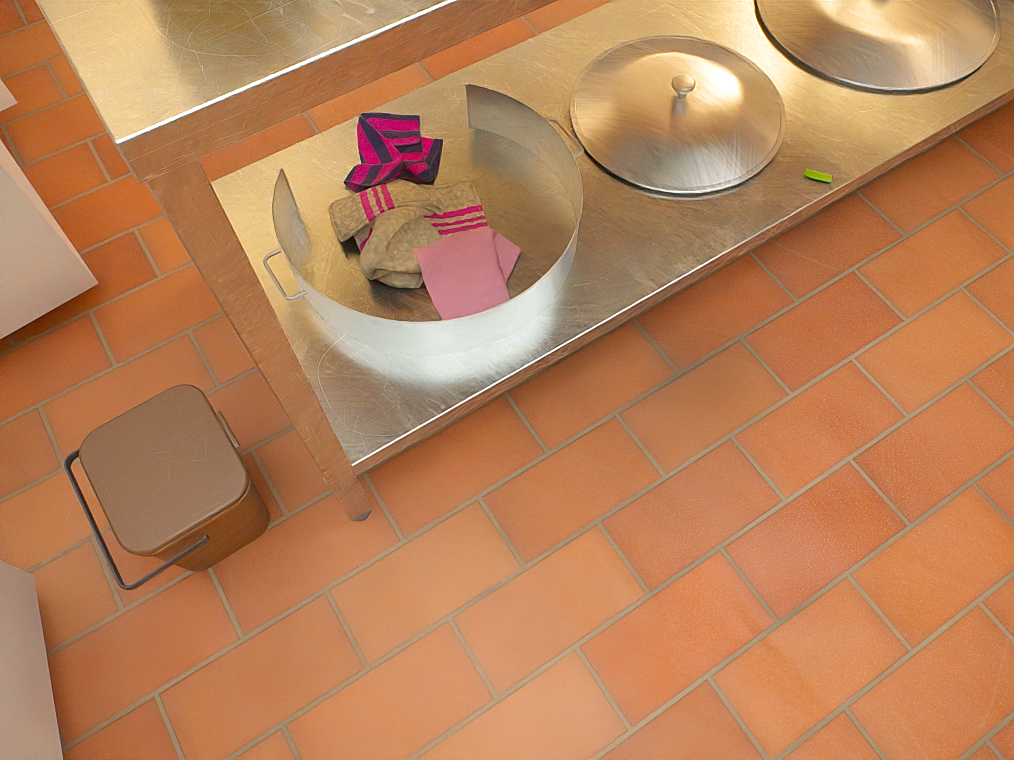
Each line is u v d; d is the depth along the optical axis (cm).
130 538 105.9
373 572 123.7
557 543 125.6
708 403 136.8
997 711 113.8
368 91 172.1
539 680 116.2
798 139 138.1
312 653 118.2
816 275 148.9
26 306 133.9
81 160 163.5
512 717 113.9
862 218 155.1
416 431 113.6
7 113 169.8
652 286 124.1
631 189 133.2
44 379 139.9
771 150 135.4
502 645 118.5
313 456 100.0
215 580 123.3
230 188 133.9
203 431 113.0
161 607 121.5
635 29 151.3
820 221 154.8
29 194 127.1
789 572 123.2
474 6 58.0
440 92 144.0
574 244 121.6
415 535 126.4
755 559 124.2
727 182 132.2
